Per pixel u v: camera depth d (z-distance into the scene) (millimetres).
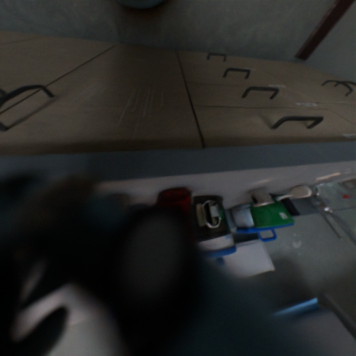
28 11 596
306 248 516
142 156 147
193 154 158
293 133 239
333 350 294
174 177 137
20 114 190
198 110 259
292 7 716
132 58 482
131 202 205
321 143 207
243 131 225
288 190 351
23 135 162
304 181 269
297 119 225
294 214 356
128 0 460
